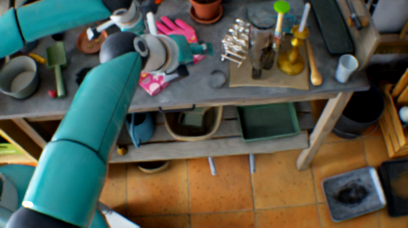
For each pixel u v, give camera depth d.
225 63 1.148
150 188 1.869
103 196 1.881
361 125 1.658
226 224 1.724
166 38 0.603
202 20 1.244
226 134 1.629
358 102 1.904
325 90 1.055
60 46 1.249
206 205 1.785
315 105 1.964
